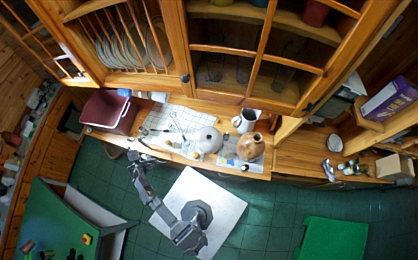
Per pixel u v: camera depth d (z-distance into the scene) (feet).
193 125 3.250
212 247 2.406
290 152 2.923
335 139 2.918
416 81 0.923
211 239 2.482
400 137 1.482
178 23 0.935
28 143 3.103
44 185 2.900
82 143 6.074
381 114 1.456
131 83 1.971
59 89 4.172
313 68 1.011
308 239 3.880
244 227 4.698
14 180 2.413
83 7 0.936
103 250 3.531
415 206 3.558
